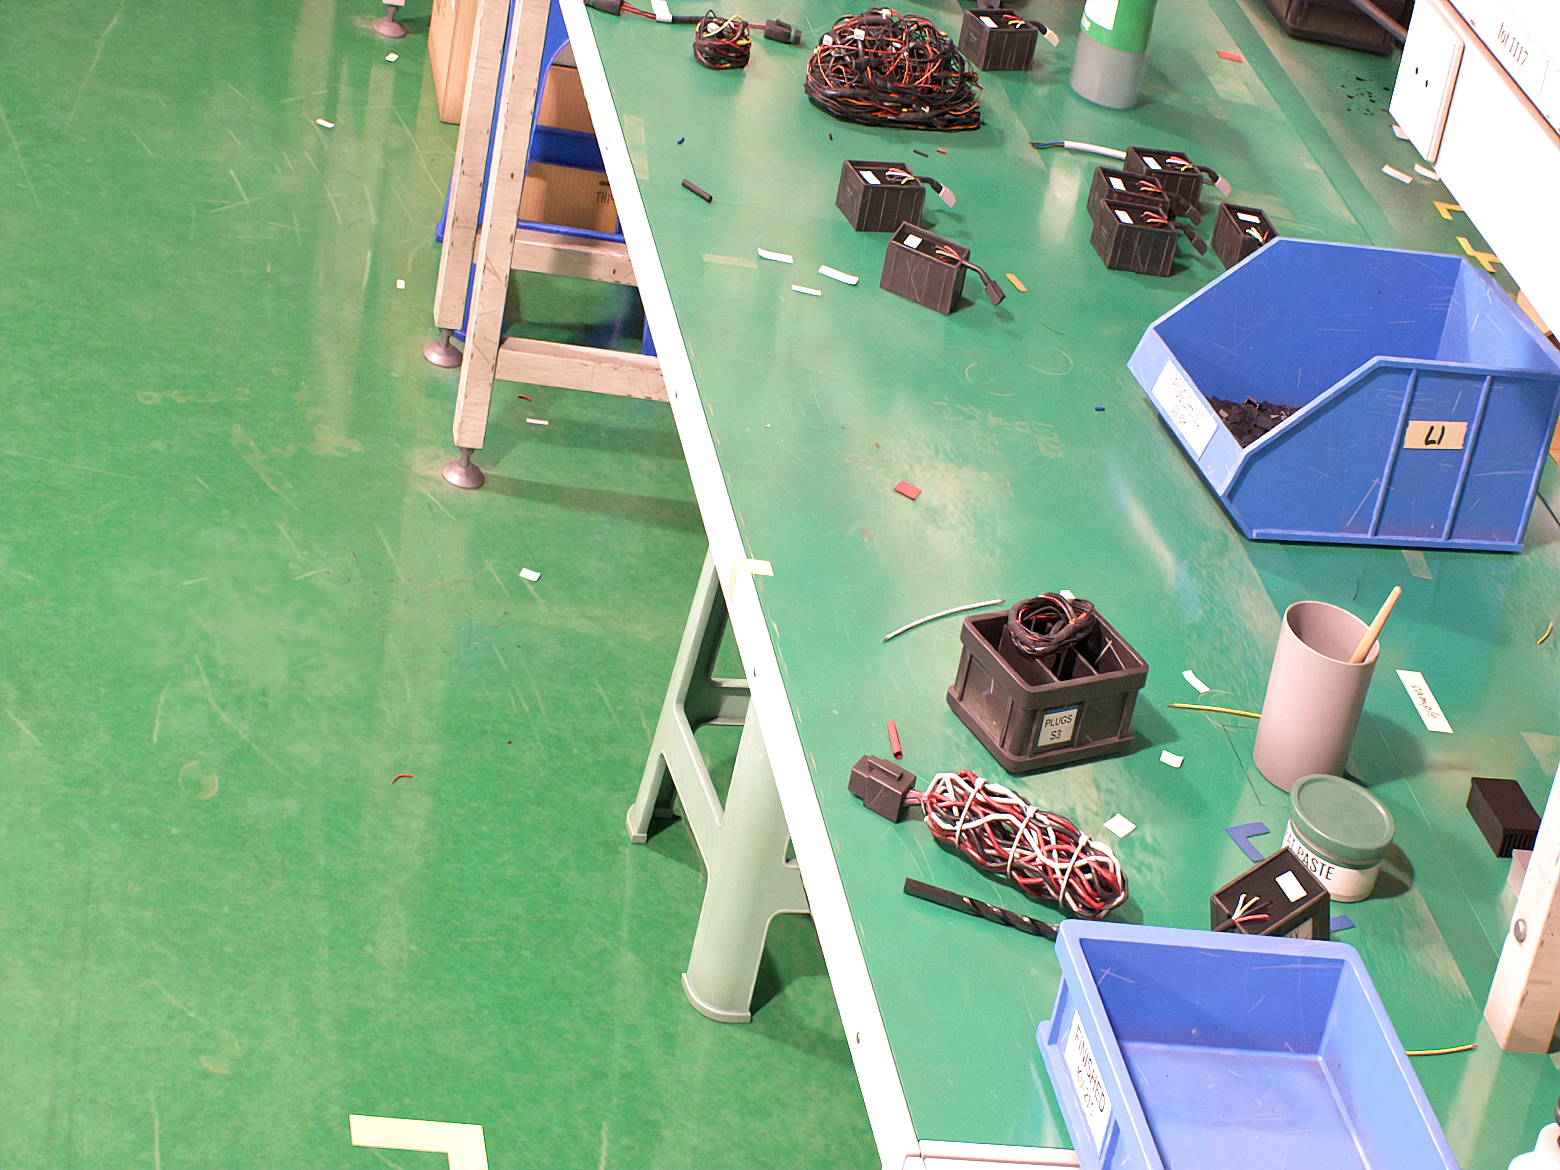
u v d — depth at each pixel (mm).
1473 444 2711
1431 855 2339
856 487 2582
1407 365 2645
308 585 3917
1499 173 2253
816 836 2169
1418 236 3333
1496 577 2736
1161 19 3684
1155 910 2194
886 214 2991
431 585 3982
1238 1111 2016
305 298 4520
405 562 4015
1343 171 3431
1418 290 2865
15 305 4305
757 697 2343
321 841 3505
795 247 2924
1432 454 2700
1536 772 2478
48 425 4073
